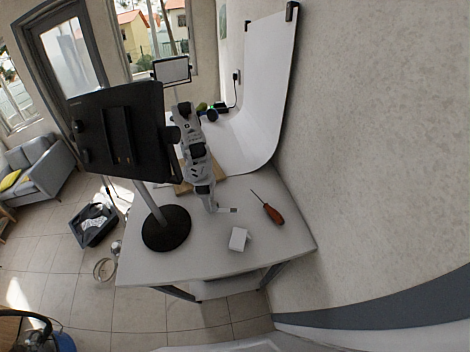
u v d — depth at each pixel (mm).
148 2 992
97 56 1144
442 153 94
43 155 1283
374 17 116
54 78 1164
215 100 1879
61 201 1535
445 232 94
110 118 169
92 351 617
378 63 140
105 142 193
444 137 89
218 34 1252
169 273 318
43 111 1257
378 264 187
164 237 366
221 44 1177
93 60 1238
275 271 539
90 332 702
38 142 1296
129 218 415
